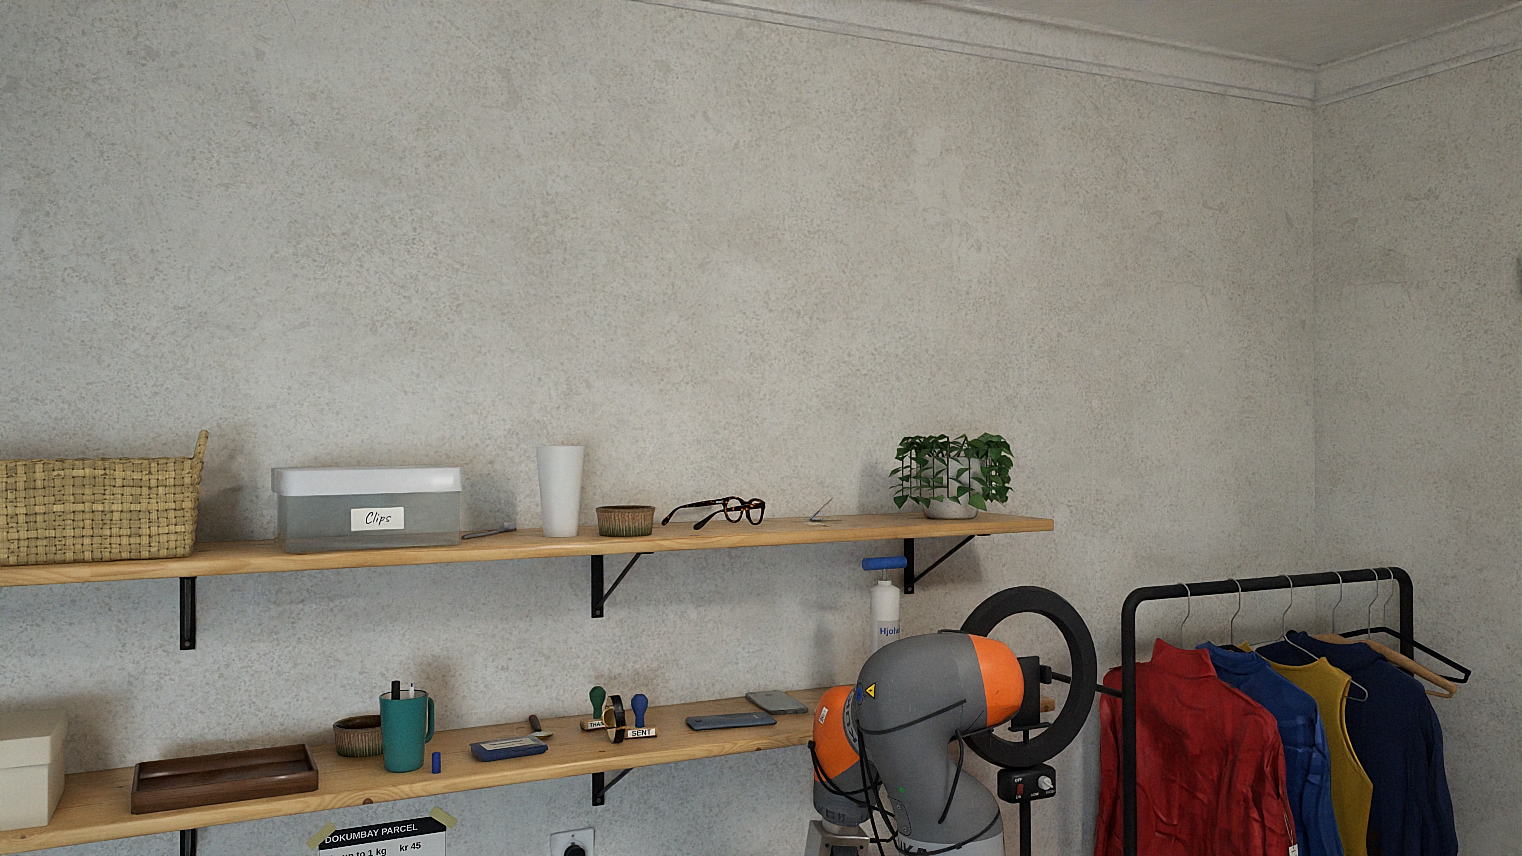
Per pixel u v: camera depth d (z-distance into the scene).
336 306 2.004
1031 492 2.636
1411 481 2.789
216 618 1.922
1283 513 2.976
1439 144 2.725
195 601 1.909
